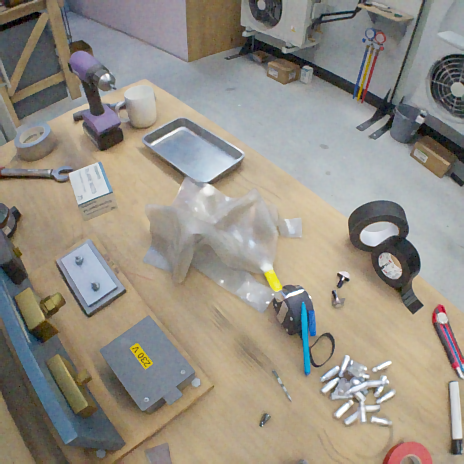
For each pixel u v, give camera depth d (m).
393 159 2.246
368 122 2.509
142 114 0.844
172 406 0.448
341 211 1.916
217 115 2.480
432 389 0.475
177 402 0.452
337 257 0.639
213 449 0.426
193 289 0.590
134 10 3.234
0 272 0.383
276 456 0.421
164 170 0.776
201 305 0.571
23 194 0.723
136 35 3.510
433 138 2.403
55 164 0.789
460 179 2.102
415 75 2.161
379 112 2.534
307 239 0.664
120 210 0.697
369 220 0.573
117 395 0.452
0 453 0.319
